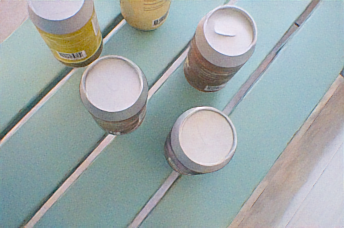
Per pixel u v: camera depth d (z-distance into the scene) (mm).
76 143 400
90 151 404
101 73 298
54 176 389
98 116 303
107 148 403
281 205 457
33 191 382
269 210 477
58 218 380
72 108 409
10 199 377
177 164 332
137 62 432
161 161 408
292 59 459
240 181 413
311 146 516
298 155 534
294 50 463
